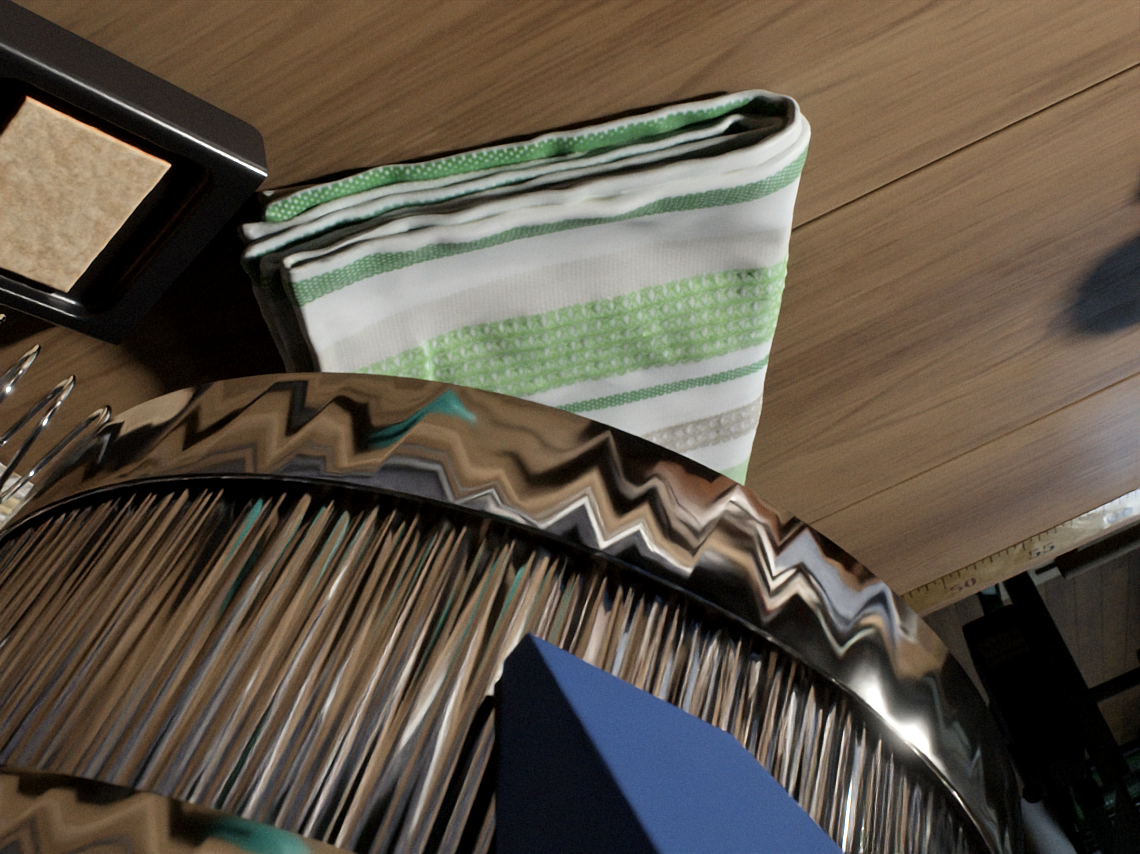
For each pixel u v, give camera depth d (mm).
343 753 76
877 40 356
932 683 101
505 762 70
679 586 91
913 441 551
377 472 94
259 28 301
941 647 106
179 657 82
